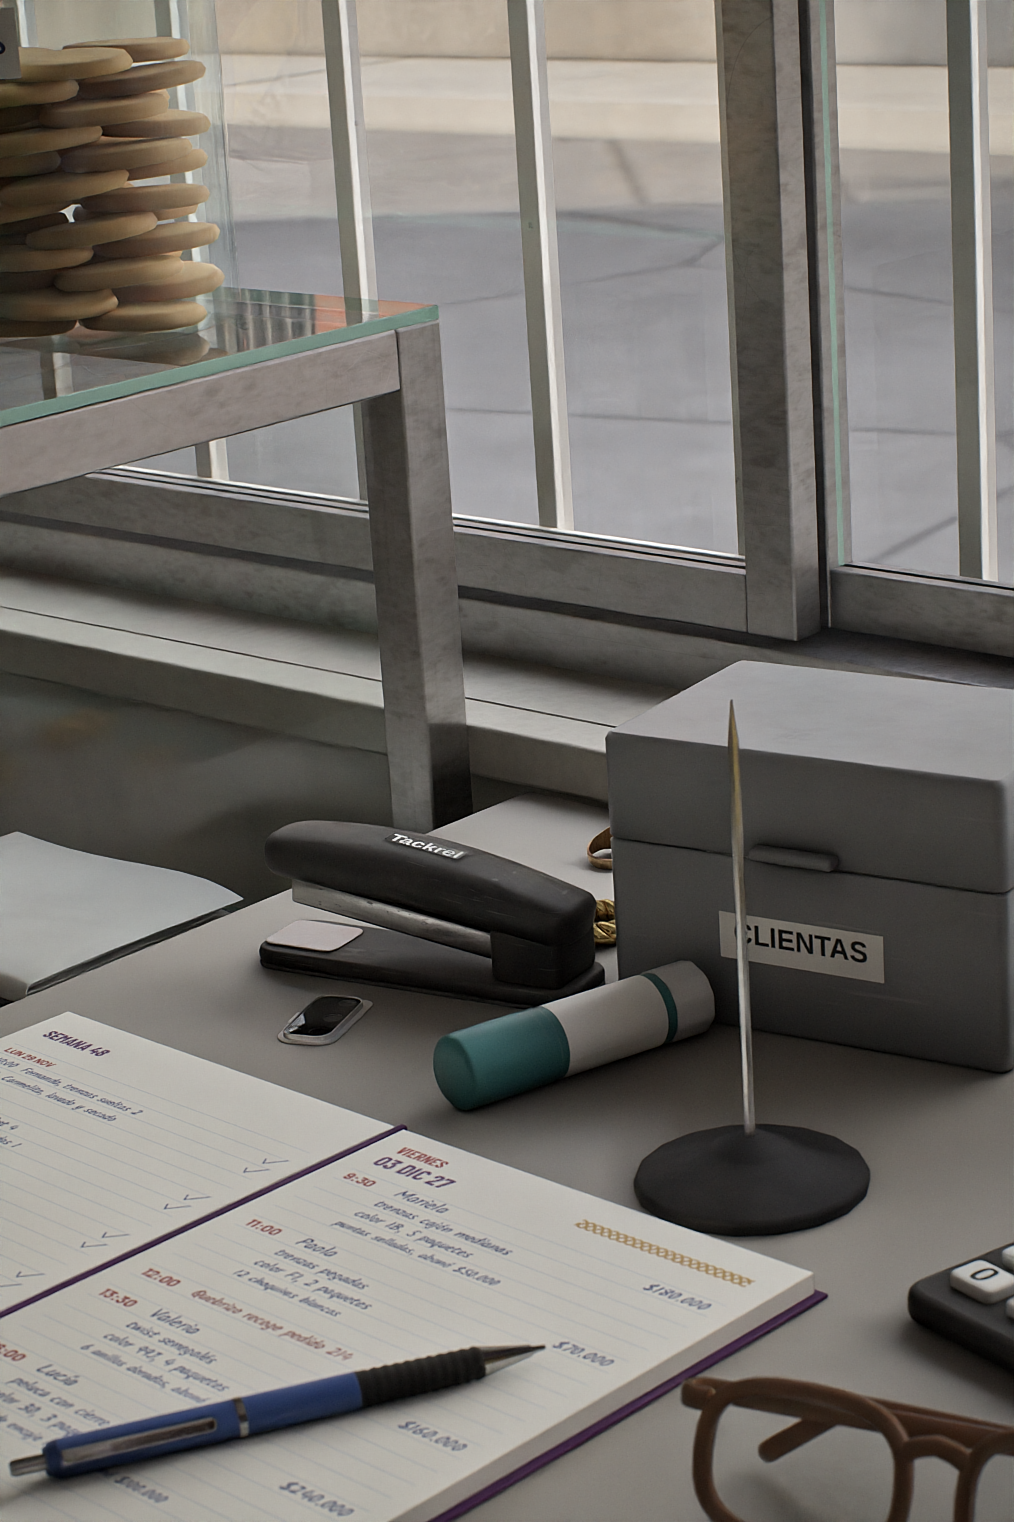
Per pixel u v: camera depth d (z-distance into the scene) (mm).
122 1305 873
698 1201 916
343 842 1111
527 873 1093
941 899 996
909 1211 915
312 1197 932
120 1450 782
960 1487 722
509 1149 974
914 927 1005
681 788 1038
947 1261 884
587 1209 912
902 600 1303
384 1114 1005
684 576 1347
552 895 1081
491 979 1092
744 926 913
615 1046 1021
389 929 1116
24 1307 876
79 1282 888
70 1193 945
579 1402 805
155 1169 957
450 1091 1003
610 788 1054
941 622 1293
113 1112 1000
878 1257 889
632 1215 907
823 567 1326
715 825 1035
